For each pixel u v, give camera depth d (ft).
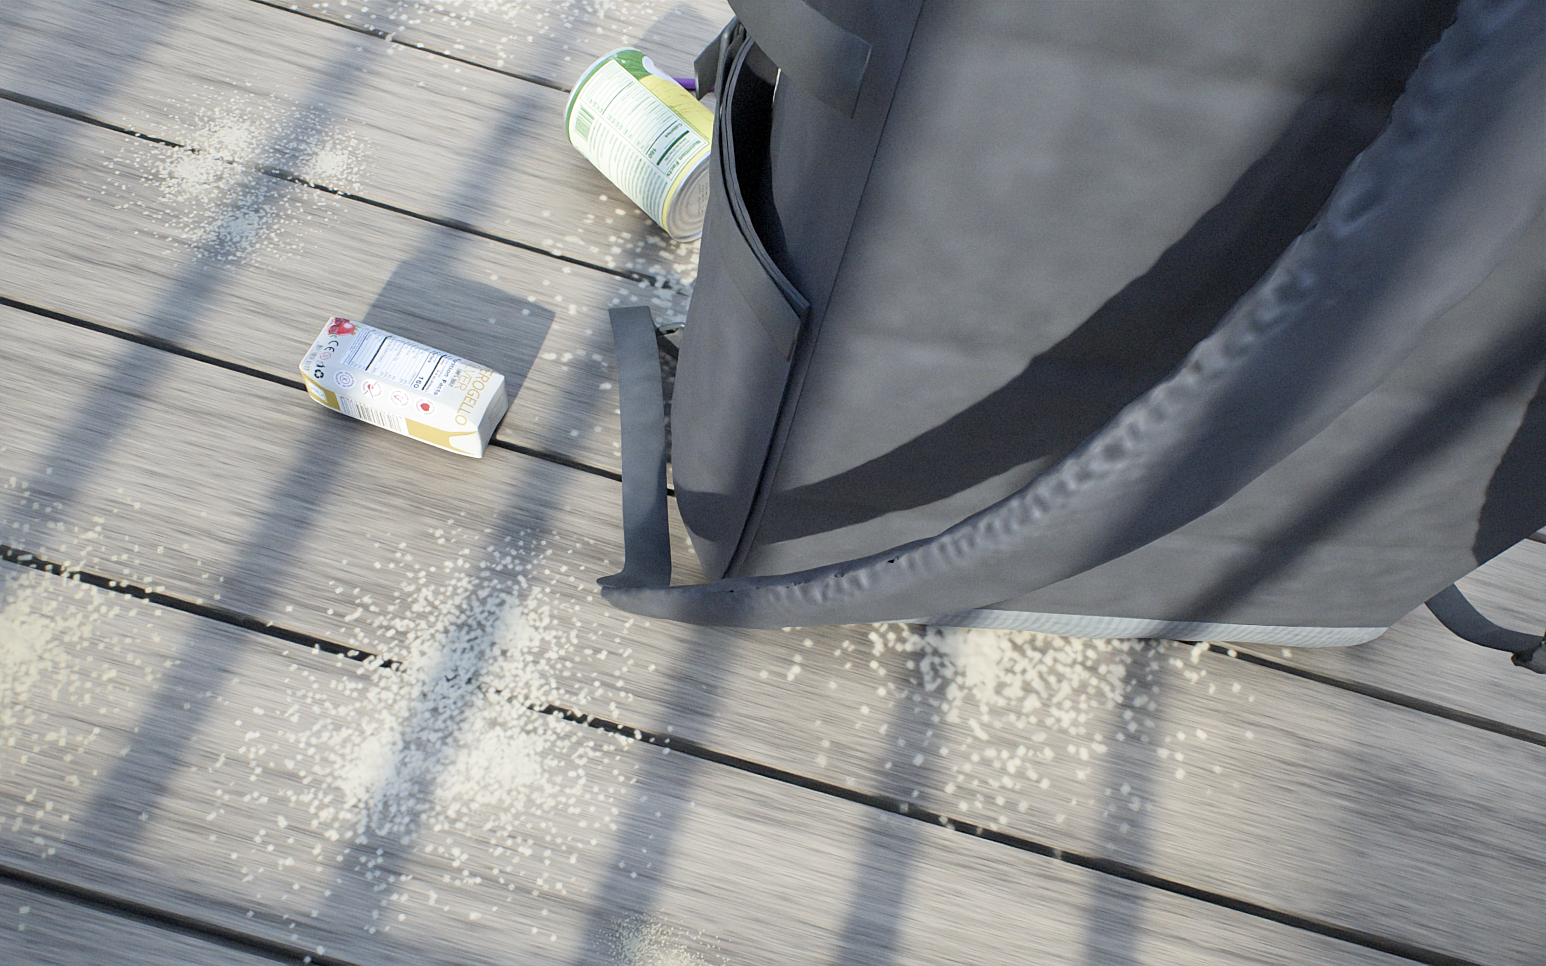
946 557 1.159
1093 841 1.940
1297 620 1.961
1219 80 0.935
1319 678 2.178
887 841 1.889
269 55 2.515
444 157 2.449
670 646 1.996
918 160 1.025
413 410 2.006
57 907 1.667
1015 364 1.286
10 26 2.447
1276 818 2.008
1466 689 2.190
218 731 1.817
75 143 2.325
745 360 1.442
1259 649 2.165
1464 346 1.243
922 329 1.234
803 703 1.982
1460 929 1.960
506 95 2.562
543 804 1.837
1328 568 1.756
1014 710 2.033
